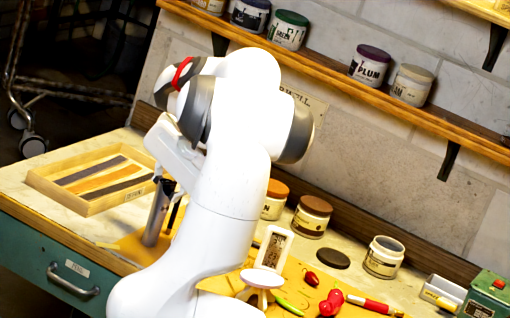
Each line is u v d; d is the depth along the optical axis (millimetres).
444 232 2672
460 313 2309
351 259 2626
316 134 2765
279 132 1725
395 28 2623
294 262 2514
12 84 4589
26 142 4604
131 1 5514
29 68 5642
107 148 2687
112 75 5940
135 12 6288
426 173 2662
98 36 6423
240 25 2665
